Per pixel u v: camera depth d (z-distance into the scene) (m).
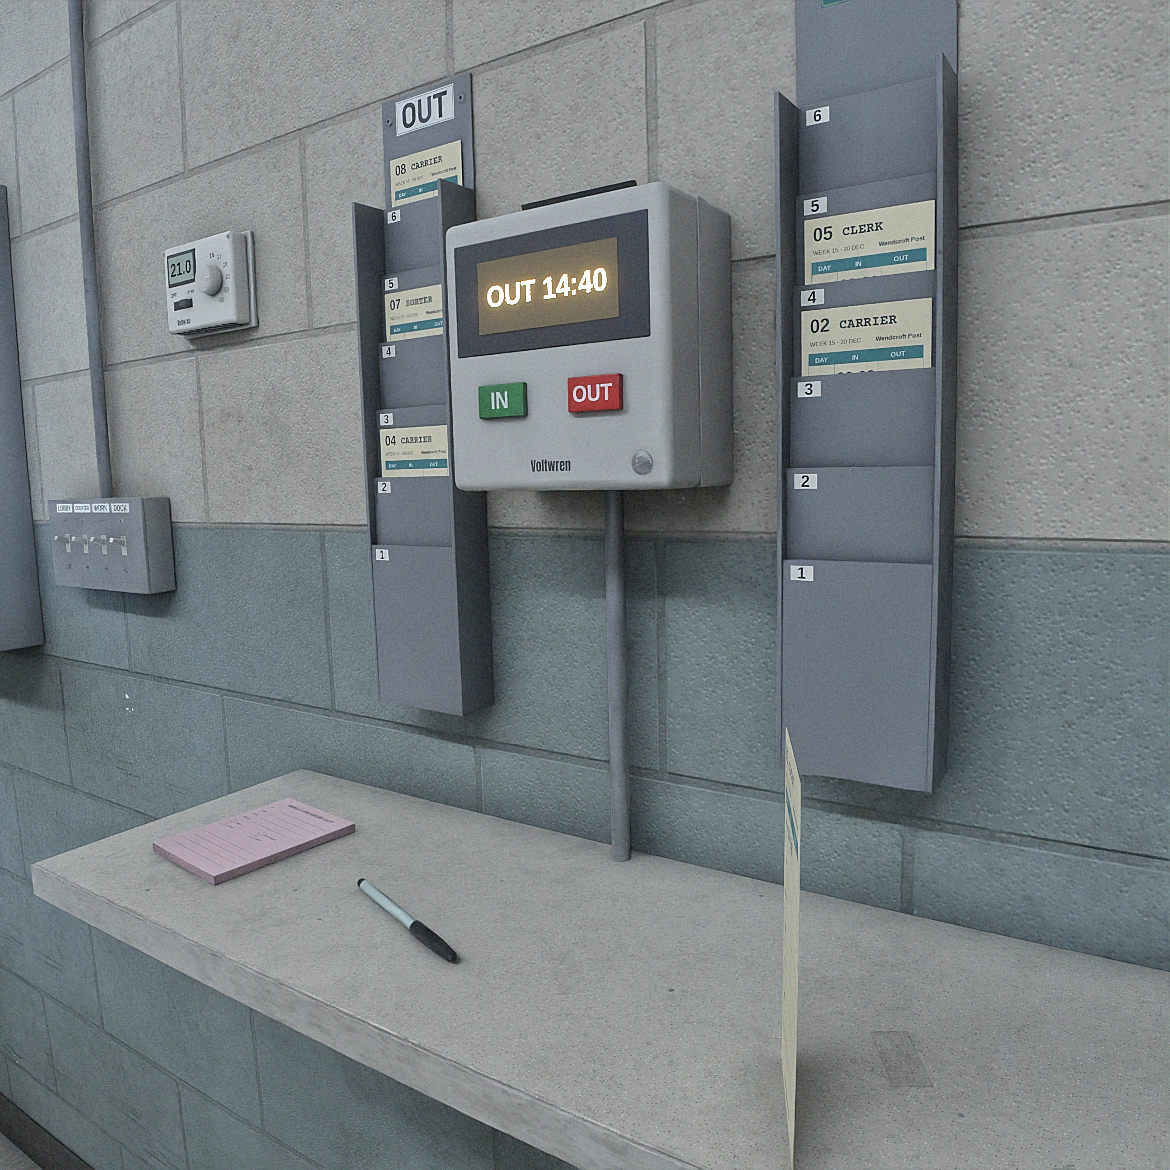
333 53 0.855
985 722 0.601
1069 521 0.559
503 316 0.650
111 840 0.812
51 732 1.338
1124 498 0.540
